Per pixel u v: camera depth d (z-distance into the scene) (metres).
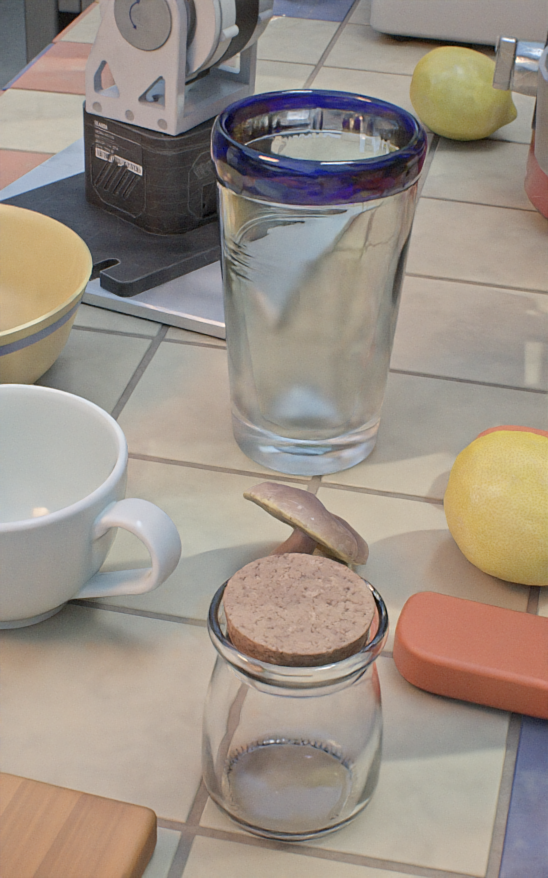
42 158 0.997
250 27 0.828
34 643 0.607
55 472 0.646
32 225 0.781
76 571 0.589
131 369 0.780
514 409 0.758
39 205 0.894
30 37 1.580
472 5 1.161
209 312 0.811
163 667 0.597
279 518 0.639
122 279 0.820
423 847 0.524
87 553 0.587
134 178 0.860
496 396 0.768
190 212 0.864
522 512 0.608
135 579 0.590
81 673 0.593
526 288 0.865
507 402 0.763
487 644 0.579
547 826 0.533
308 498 0.616
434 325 0.826
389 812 0.537
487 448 0.623
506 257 0.895
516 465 0.614
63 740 0.563
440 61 1.004
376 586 0.642
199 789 0.546
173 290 0.831
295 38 1.203
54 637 0.610
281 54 1.171
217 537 0.667
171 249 0.851
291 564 0.514
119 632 0.614
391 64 1.160
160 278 0.834
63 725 0.569
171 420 0.743
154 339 0.808
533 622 0.590
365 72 1.143
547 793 0.546
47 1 1.555
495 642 0.580
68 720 0.572
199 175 0.858
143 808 0.512
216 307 0.816
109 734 0.566
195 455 0.718
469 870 0.516
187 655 0.604
